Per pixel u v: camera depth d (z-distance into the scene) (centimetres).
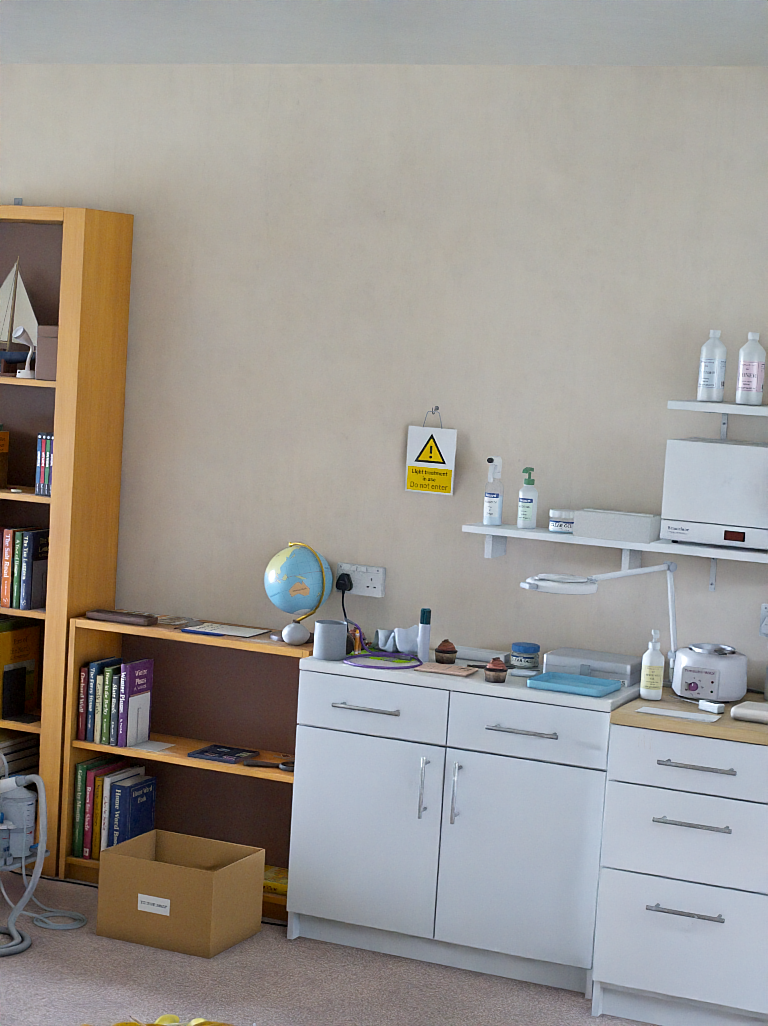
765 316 540.5
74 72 624.4
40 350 604.9
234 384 608.2
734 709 503.7
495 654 566.6
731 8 446.1
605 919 510.9
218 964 538.7
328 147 590.4
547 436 568.2
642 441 556.8
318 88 590.5
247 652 608.9
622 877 508.3
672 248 549.9
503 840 534.0
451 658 561.8
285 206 597.4
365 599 594.7
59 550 602.7
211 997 512.4
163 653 621.1
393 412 587.2
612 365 559.0
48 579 605.0
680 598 555.2
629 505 559.5
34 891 595.0
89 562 612.0
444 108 574.7
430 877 543.5
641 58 535.9
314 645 558.2
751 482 513.5
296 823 559.3
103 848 605.2
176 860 579.3
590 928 525.5
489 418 575.0
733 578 548.7
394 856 547.5
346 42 539.8
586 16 470.3
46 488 609.2
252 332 604.5
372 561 593.0
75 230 593.4
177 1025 483.0
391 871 548.2
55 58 613.5
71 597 604.6
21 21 535.9
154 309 618.0
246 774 581.6
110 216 604.4
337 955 552.6
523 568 573.6
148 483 622.7
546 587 516.8
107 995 509.1
